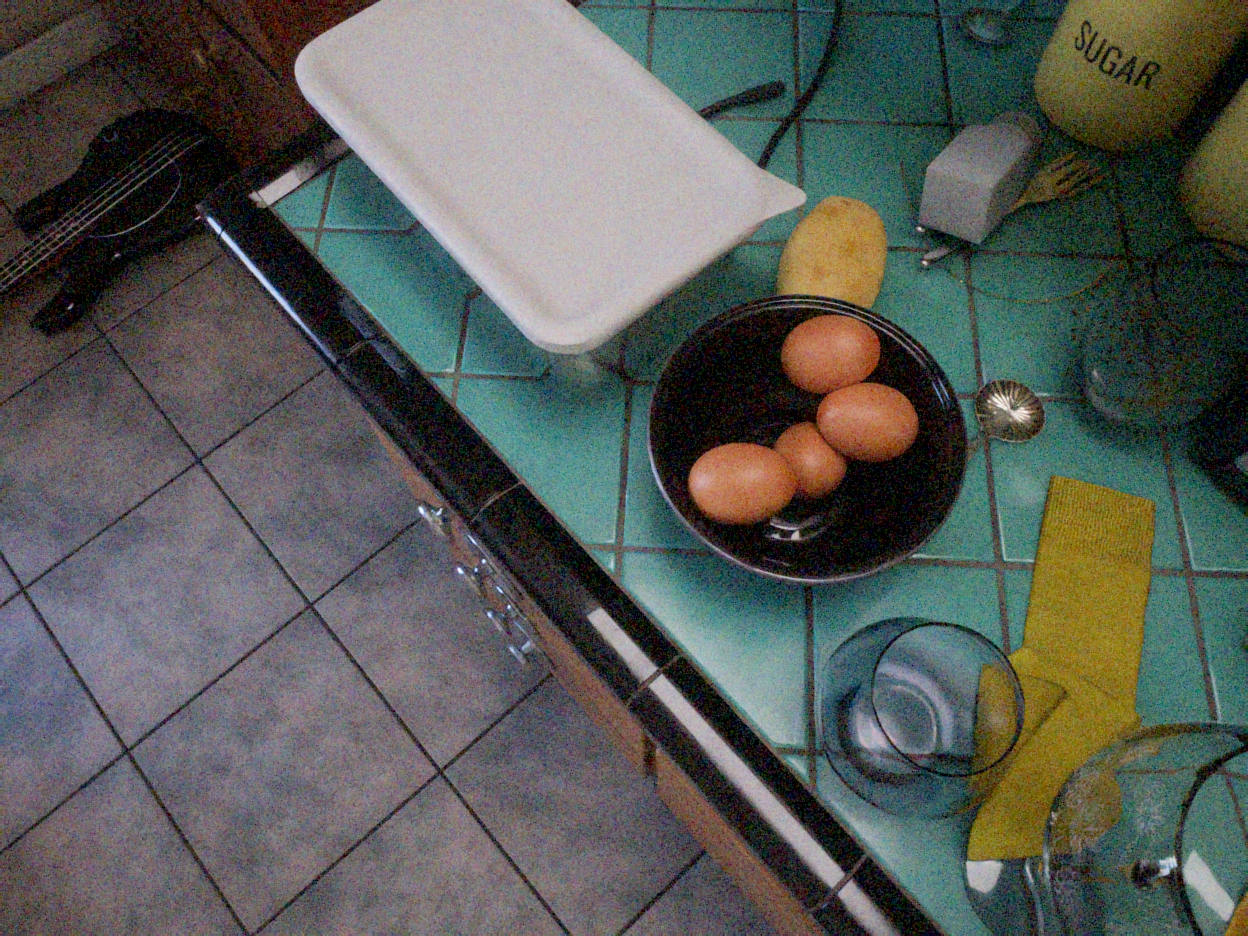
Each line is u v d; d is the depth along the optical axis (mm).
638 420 572
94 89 1915
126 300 1707
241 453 1580
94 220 1726
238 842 1337
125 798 1363
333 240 630
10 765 1384
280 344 1663
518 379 587
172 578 1495
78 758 1387
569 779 1364
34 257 1684
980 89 672
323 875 1320
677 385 504
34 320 1649
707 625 522
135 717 1409
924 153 650
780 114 666
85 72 1935
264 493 1550
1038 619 517
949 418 487
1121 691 500
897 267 613
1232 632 514
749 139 657
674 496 470
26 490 1561
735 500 457
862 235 563
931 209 599
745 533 530
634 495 553
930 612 522
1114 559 528
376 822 1345
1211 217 602
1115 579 523
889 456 496
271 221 634
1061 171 630
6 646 1456
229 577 1494
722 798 483
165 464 1575
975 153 583
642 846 1326
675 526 545
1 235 1775
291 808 1354
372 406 577
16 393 1637
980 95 670
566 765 1372
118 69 1936
